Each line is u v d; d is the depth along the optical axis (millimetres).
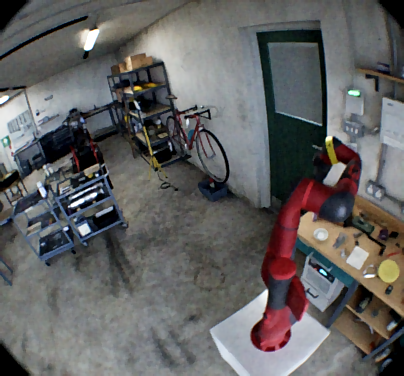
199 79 2717
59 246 2569
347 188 690
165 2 1913
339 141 935
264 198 2803
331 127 1434
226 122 2636
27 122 5394
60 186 2556
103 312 1917
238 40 1811
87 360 1438
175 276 2225
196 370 1373
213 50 2195
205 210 3017
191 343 1593
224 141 2861
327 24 1022
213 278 2136
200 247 2505
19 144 5509
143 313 1892
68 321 1806
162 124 4728
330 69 1209
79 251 2706
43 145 5619
